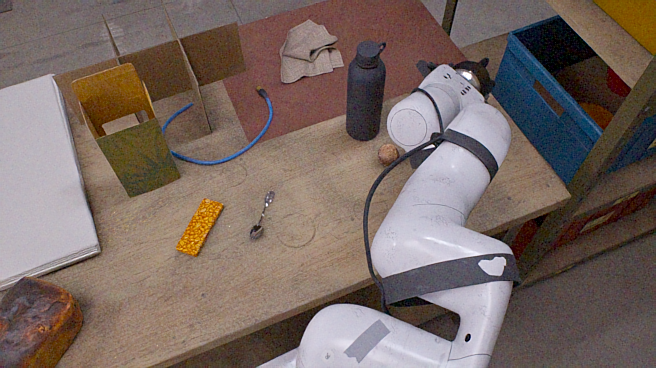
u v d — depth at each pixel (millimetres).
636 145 1309
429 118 752
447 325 1779
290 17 1375
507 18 2558
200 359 1539
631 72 983
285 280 996
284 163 1136
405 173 1116
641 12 991
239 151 1145
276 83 1256
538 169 1115
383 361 502
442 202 587
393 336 514
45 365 889
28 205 1057
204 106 1110
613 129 1054
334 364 511
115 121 1205
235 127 1190
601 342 1740
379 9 1385
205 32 1141
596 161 1129
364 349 507
